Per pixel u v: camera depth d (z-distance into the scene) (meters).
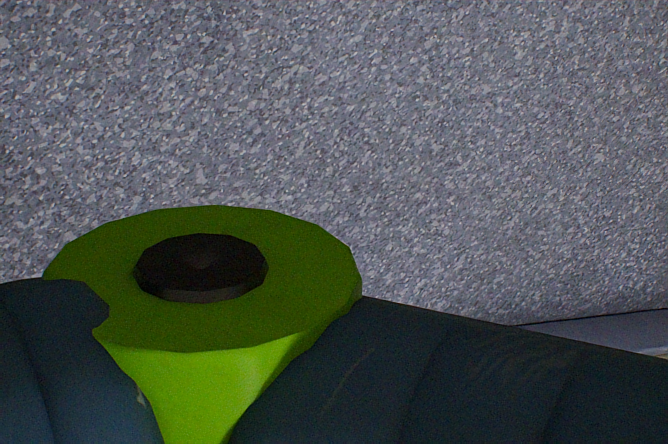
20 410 0.078
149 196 1.504
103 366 0.080
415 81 1.589
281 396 0.081
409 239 1.751
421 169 1.683
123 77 1.393
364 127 1.595
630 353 0.082
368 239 1.714
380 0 1.492
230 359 0.080
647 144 1.866
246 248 0.087
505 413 0.078
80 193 1.456
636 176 1.897
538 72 1.678
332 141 1.584
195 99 1.453
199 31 1.403
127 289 0.084
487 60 1.624
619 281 2.031
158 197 1.511
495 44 1.614
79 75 1.366
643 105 1.811
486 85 1.649
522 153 1.754
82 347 0.080
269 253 0.088
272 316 0.082
